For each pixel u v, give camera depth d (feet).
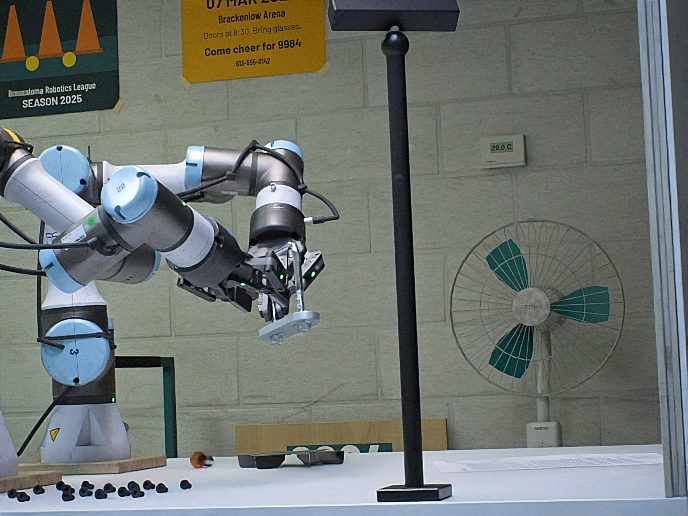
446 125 14.256
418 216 14.281
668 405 4.692
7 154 6.287
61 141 15.375
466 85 14.223
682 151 5.071
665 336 4.715
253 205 14.752
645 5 4.779
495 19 14.183
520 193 14.021
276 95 14.751
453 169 14.213
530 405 13.882
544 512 4.763
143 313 15.013
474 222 14.127
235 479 6.432
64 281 5.852
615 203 13.770
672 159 4.726
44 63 15.463
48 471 6.636
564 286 13.857
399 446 14.094
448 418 14.091
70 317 7.079
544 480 5.616
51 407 7.467
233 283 6.233
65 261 5.825
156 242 5.883
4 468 6.366
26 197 6.291
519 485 5.419
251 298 6.566
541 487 5.283
